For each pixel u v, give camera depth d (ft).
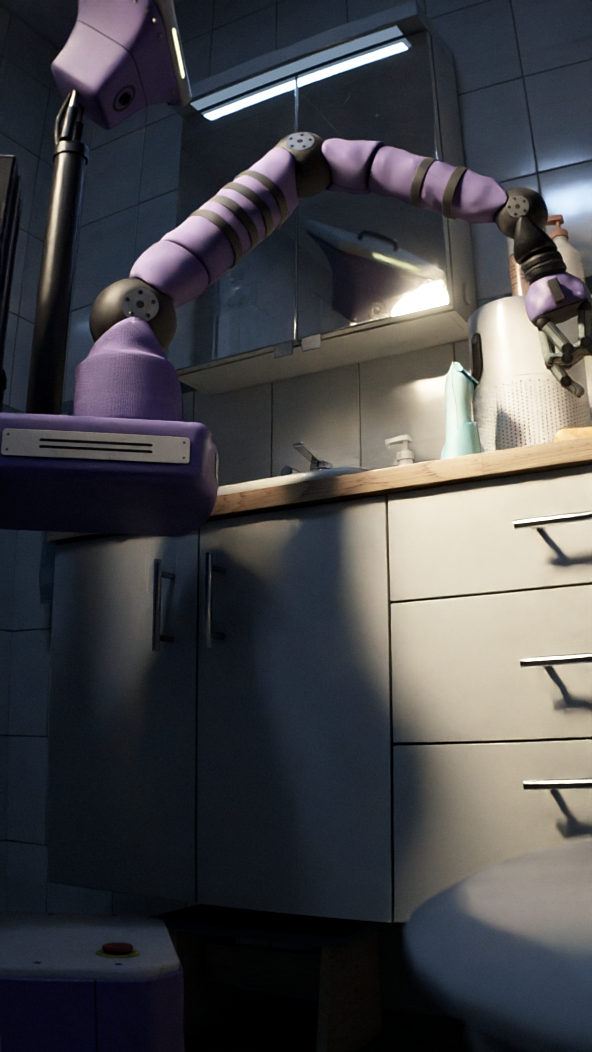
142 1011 2.876
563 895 0.668
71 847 4.679
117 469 3.470
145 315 3.822
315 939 4.227
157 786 4.472
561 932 0.550
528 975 0.507
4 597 7.240
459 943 0.606
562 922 0.577
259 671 4.303
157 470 3.501
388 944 5.218
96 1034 2.824
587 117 5.572
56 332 4.346
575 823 3.447
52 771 4.838
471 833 3.650
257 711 4.268
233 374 6.277
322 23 6.898
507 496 3.856
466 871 3.626
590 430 3.963
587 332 3.961
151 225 7.363
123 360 3.696
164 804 4.431
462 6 6.240
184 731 4.452
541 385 4.373
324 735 4.072
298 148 4.227
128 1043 2.838
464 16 6.214
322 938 4.214
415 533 4.039
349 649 4.092
